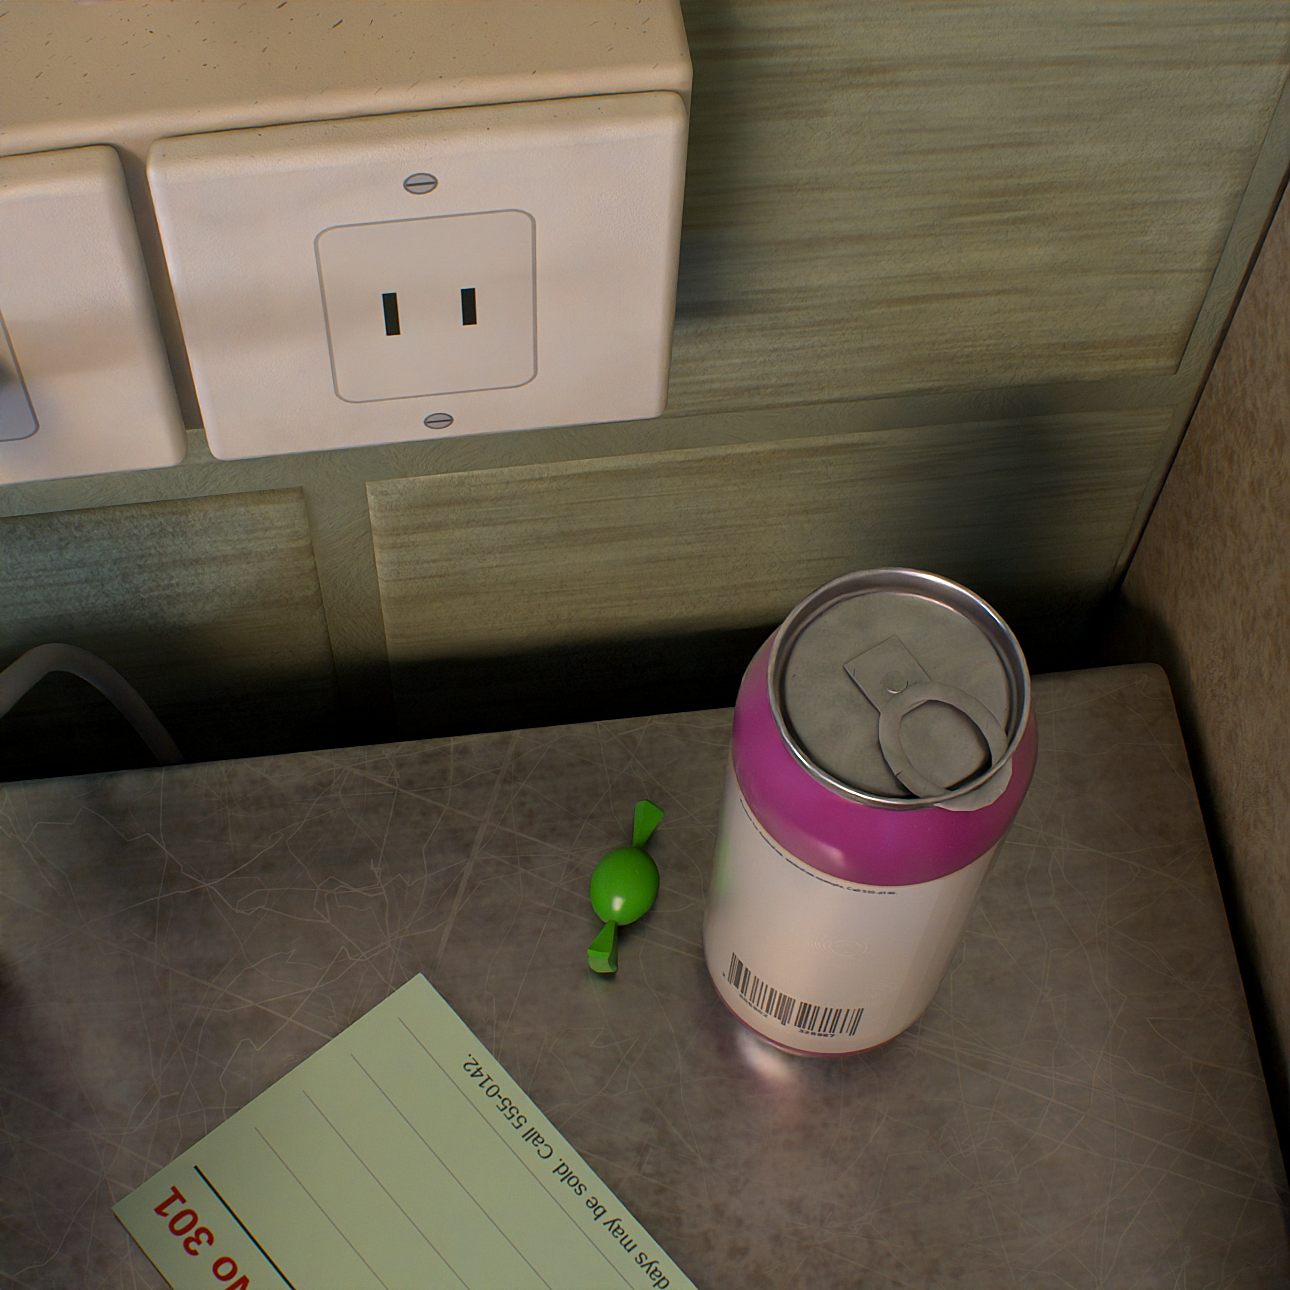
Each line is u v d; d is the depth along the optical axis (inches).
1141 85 16.75
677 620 23.32
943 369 19.86
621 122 13.78
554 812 20.31
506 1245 18.30
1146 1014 19.62
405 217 14.19
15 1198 18.49
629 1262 18.27
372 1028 19.11
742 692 15.63
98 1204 18.51
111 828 20.08
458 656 23.36
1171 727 20.93
